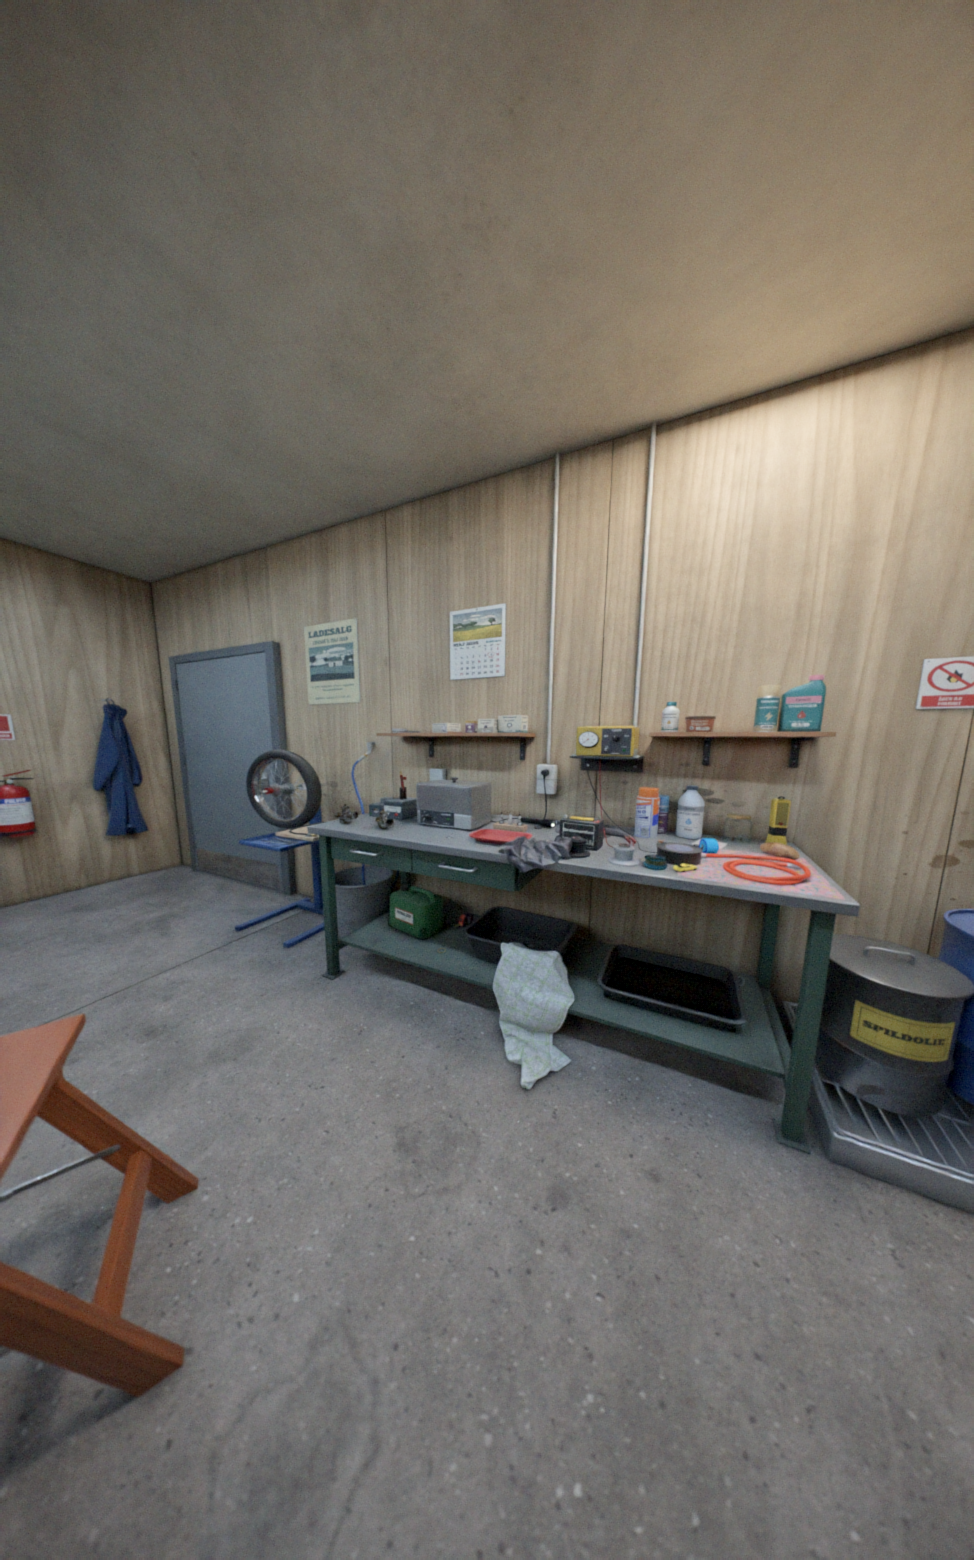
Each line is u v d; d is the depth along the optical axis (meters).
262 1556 0.492
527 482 1.638
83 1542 0.499
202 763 2.823
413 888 1.811
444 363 1.193
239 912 2.328
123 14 0.623
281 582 2.319
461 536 1.796
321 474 1.696
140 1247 0.790
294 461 1.618
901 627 1.215
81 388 1.290
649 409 1.350
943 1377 0.636
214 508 1.952
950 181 0.799
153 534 2.205
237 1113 1.075
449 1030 1.391
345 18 0.625
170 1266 0.762
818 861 1.383
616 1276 0.753
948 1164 0.956
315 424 1.428
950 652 1.176
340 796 2.342
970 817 1.204
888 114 0.715
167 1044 1.316
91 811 2.691
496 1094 1.140
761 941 1.440
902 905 1.301
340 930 1.997
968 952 1.045
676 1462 0.559
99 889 2.663
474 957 1.592
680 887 1.014
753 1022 1.234
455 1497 0.531
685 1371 0.640
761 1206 0.870
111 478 1.734
